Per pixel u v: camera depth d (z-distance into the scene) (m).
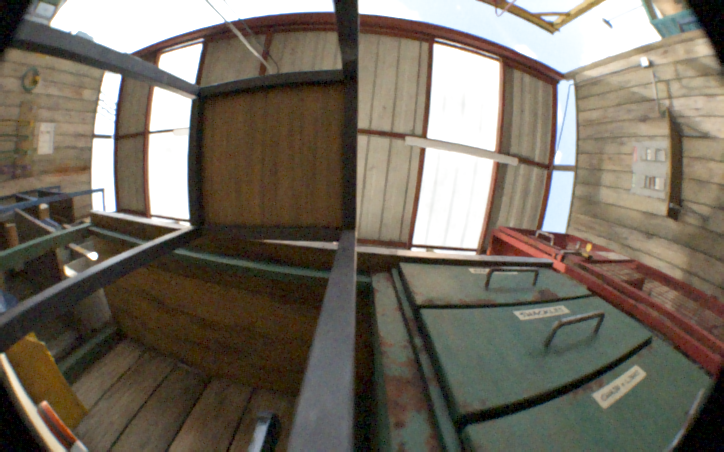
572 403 0.140
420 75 2.607
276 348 0.661
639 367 0.133
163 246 0.379
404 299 0.444
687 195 0.598
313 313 0.634
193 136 0.474
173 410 0.482
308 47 2.486
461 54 2.510
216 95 0.470
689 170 0.550
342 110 0.498
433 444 0.156
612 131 1.503
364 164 2.867
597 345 0.222
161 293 0.632
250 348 0.664
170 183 2.904
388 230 3.092
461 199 2.969
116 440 0.230
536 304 0.402
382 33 2.398
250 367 0.682
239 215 0.541
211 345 0.668
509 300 0.408
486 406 0.173
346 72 0.413
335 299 0.230
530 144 2.758
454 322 0.339
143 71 0.257
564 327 0.293
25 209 0.683
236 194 0.531
